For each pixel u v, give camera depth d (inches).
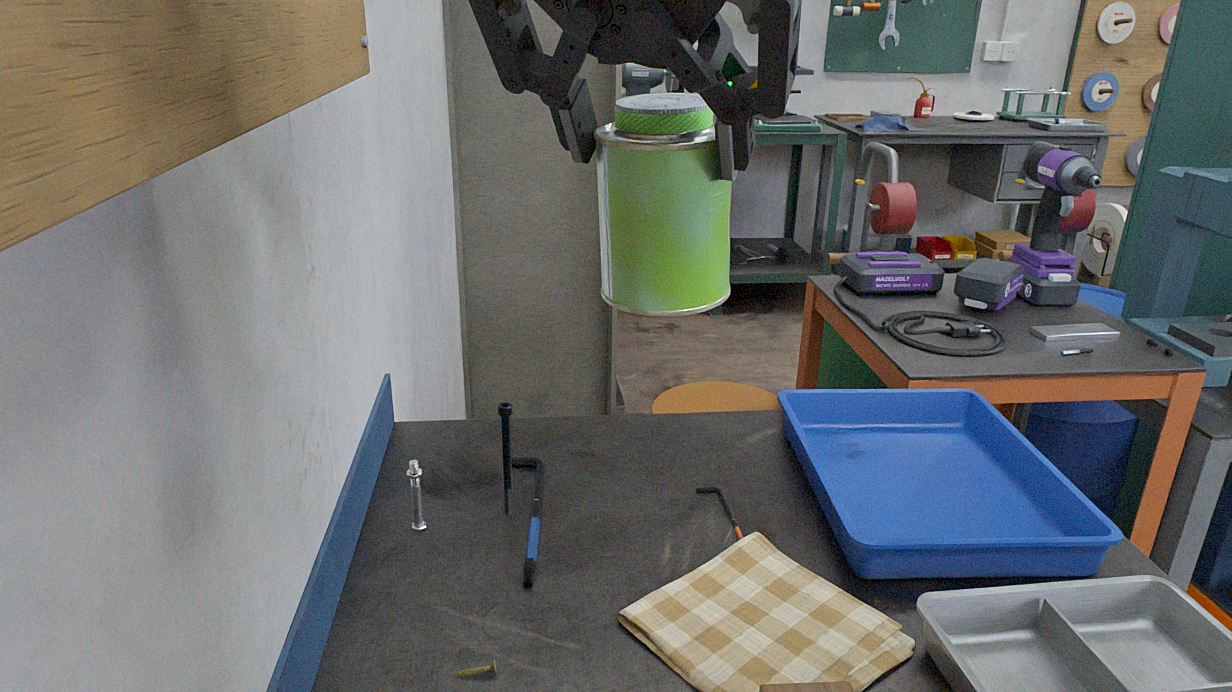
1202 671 23.86
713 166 15.70
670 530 30.08
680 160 15.35
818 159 161.68
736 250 157.09
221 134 13.23
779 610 25.92
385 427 35.06
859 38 153.27
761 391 75.28
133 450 13.56
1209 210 51.81
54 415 11.36
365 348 32.45
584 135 16.18
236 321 18.41
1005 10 154.08
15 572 10.43
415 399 45.73
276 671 20.35
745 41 152.03
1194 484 47.18
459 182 71.80
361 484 30.01
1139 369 44.26
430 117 55.70
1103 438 69.38
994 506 31.68
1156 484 47.16
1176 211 54.46
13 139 7.89
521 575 27.60
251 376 19.30
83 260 12.18
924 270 54.26
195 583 15.89
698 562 28.40
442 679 23.34
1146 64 158.62
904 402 37.21
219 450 17.25
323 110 26.65
